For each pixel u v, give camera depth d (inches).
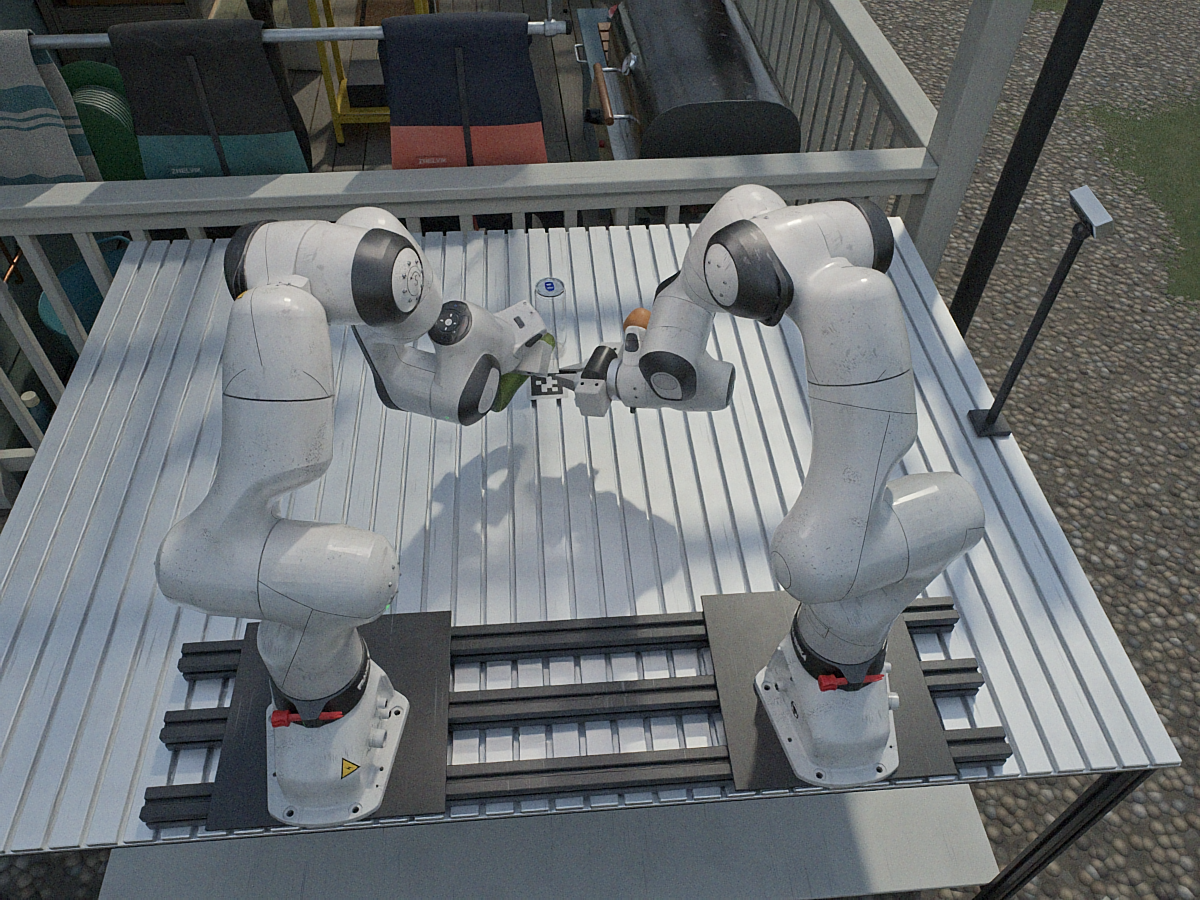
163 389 67.78
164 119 79.64
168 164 82.44
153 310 73.14
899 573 39.35
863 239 39.14
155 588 56.23
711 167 84.27
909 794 74.33
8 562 56.86
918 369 70.24
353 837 71.24
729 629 52.57
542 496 61.18
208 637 53.63
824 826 72.49
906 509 39.26
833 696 45.74
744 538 59.18
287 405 35.80
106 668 52.18
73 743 49.26
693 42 92.77
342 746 44.10
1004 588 56.99
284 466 36.22
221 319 72.57
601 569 57.92
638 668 53.34
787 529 39.23
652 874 69.83
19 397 96.28
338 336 71.50
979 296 93.67
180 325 72.00
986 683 53.13
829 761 46.35
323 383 36.84
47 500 60.16
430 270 44.92
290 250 37.81
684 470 62.95
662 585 56.68
